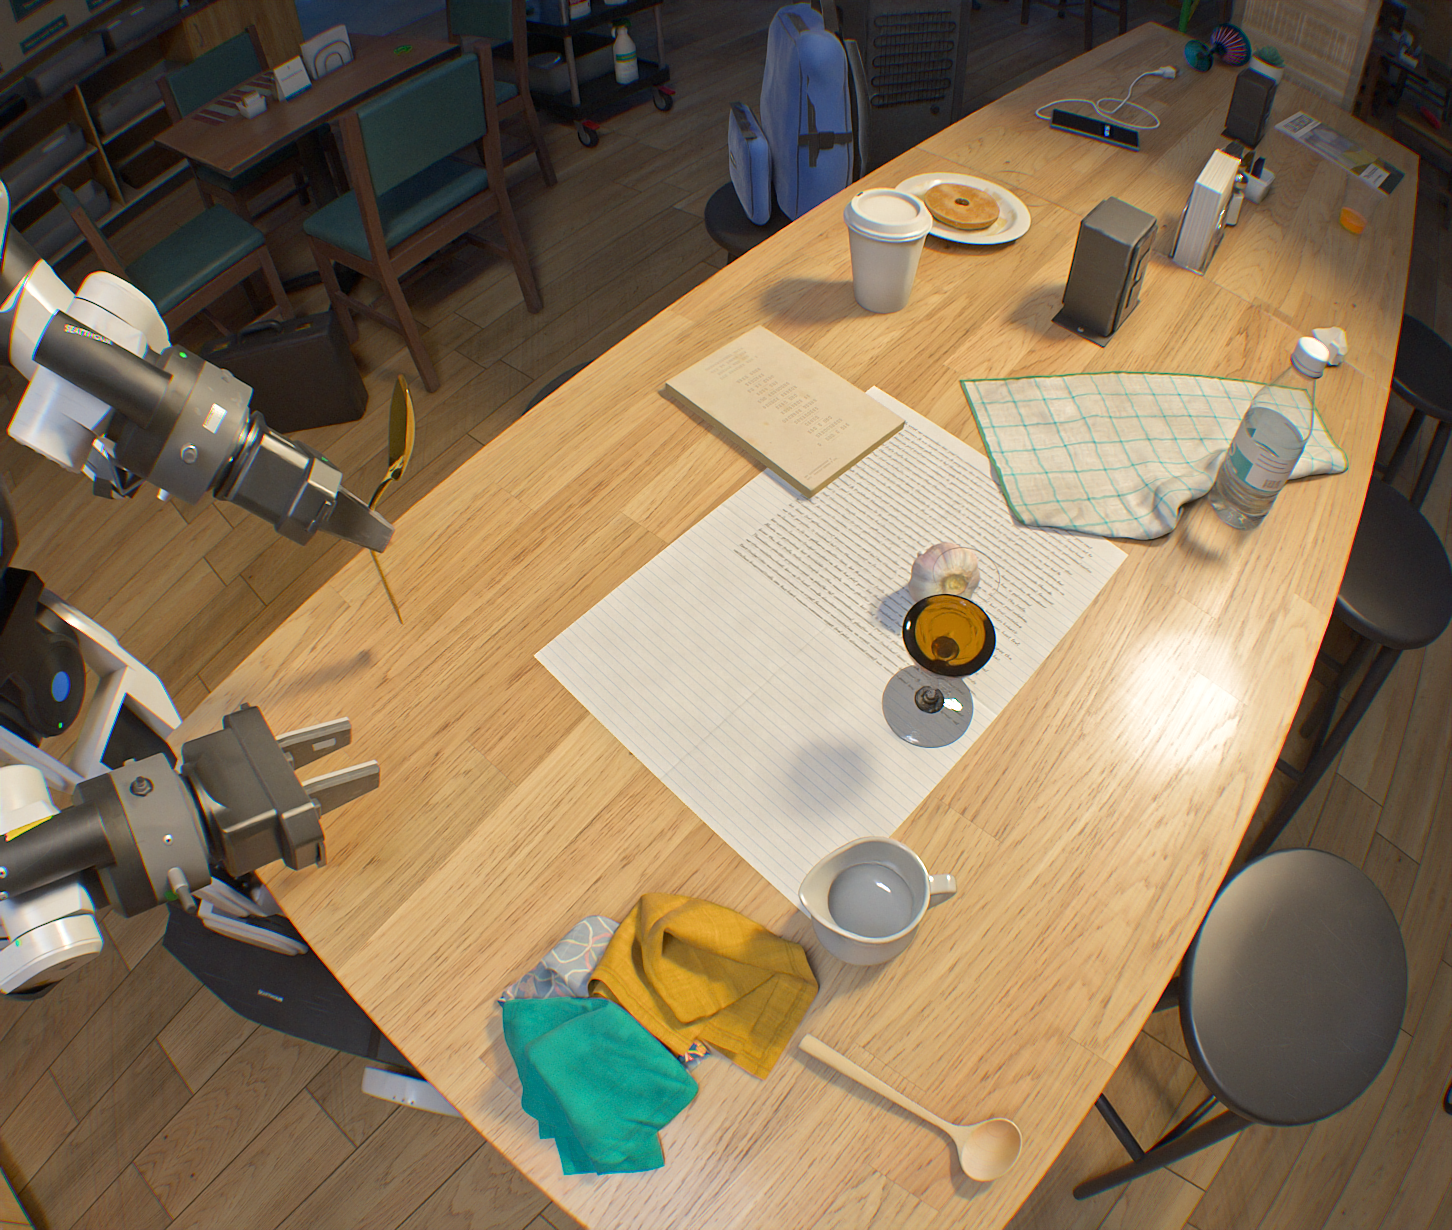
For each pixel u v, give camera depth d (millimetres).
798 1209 468
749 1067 523
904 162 1122
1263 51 1383
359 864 605
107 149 3235
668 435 829
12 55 2402
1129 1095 1276
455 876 601
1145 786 618
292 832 478
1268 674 664
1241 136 1234
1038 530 753
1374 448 812
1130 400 843
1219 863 578
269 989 1264
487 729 666
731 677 685
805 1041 525
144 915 1488
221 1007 1393
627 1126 490
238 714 517
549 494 794
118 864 400
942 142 1161
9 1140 1143
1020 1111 495
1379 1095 1180
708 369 862
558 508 784
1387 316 961
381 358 2392
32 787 394
